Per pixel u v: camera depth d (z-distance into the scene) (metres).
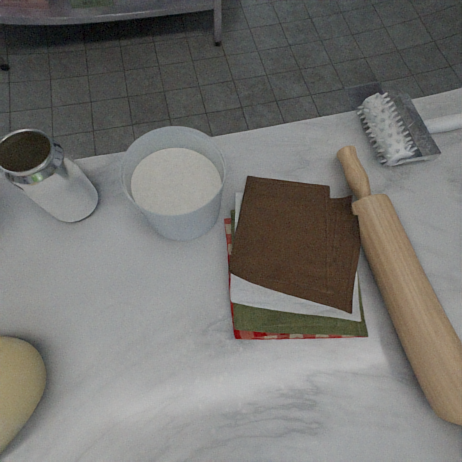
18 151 0.357
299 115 1.662
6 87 1.702
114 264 0.401
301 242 0.398
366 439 0.332
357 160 0.426
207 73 1.776
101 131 1.602
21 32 1.860
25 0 1.551
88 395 0.343
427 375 0.323
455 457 0.332
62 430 0.332
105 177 0.453
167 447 0.325
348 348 0.365
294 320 0.362
